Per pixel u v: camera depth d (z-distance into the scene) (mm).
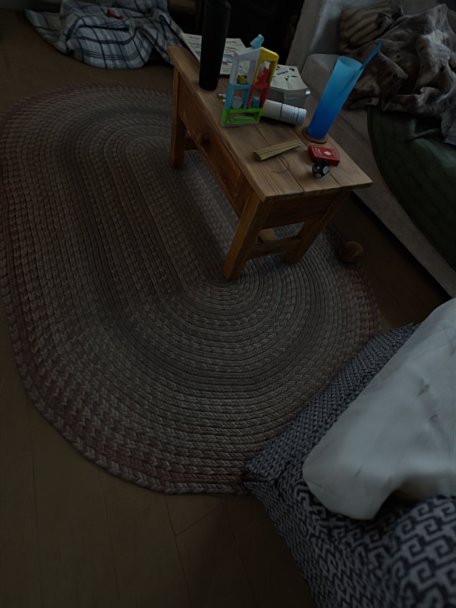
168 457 765
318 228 1063
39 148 1306
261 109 862
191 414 837
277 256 1275
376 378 646
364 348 1089
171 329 971
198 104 993
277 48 2764
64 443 739
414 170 1280
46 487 688
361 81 1368
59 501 680
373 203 1527
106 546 658
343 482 435
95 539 660
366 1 1613
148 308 994
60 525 660
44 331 871
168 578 654
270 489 640
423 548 365
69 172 1268
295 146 848
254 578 686
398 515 445
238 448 815
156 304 1012
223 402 875
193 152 1568
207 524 716
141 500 712
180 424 816
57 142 1359
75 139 1398
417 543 374
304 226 1102
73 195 1199
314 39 1624
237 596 665
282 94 951
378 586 411
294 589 693
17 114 1395
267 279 1191
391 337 986
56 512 669
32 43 1793
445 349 619
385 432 488
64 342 867
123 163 1384
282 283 1196
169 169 1443
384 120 1355
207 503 738
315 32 1600
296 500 545
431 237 1291
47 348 849
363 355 1008
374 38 1474
